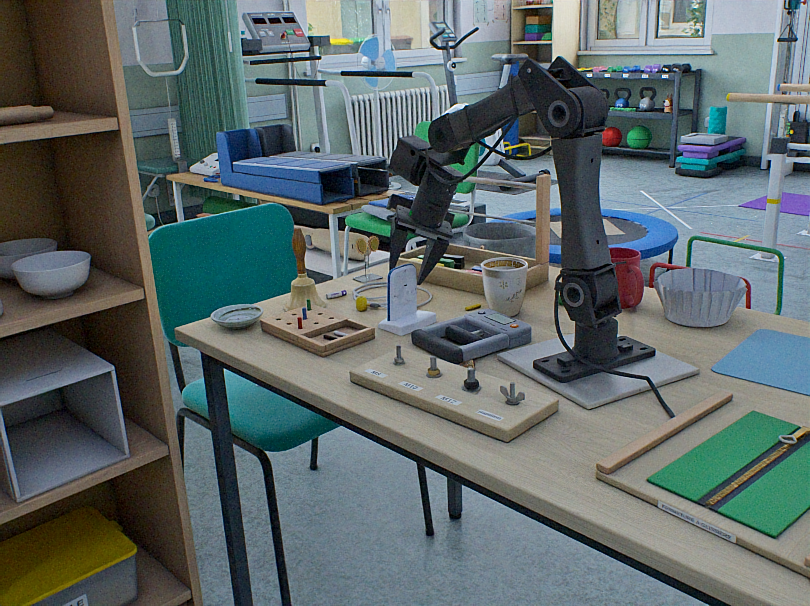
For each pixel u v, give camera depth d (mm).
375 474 2369
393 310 1419
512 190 6225
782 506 844
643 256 3740
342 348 1345
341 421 1224
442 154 1377
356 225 3527
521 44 7834
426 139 3686
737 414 1050
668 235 3925
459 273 1613
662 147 7348
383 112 6684
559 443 1022
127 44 5181
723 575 769
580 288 1176
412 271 1428
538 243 1621
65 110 1580
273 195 4083
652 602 1803
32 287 1443
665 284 1451
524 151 8008
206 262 1945
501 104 1208
